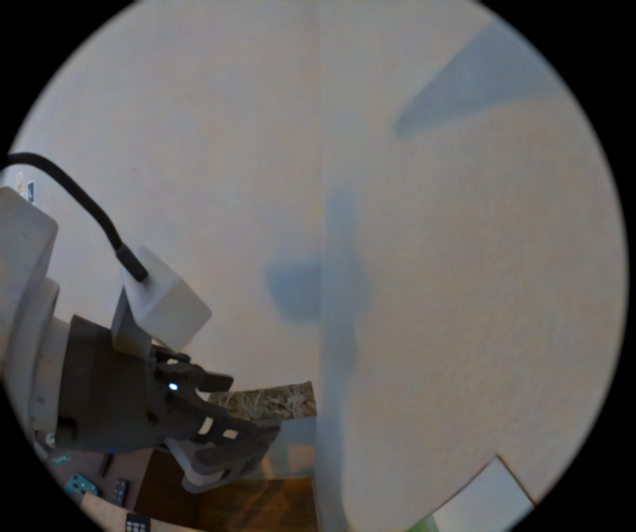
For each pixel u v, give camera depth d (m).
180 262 0.426
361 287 0.221
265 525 0.566
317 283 0.477
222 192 0.391
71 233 0.356
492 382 0.061
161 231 0.398
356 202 0.220
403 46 0.085
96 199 0.346
